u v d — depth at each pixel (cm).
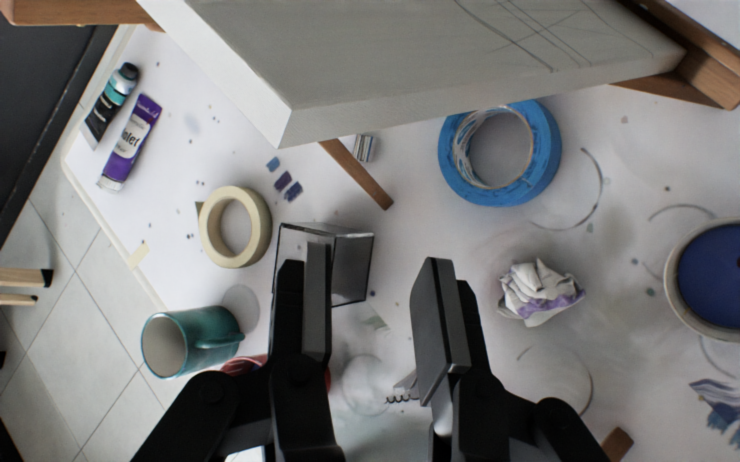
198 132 84.9
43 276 219.5
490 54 30.5
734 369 53.9
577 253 60.2
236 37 21.7
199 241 85.4
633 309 57.9
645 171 57.0
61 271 222.9
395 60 25.6
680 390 56.1
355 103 22.3
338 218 73.9
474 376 15.2
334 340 74.8
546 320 60.3
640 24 48.4
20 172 221.9
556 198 61.1
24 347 235.8
